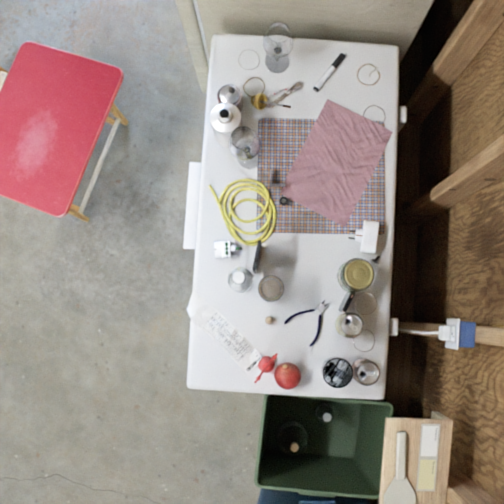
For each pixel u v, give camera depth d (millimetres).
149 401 2814
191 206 2039
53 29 2943
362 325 1876
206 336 1990
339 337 1989
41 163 2240
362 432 2705
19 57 2302
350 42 2061
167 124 2906
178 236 2868
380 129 2033
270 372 1981
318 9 1976
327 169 2024
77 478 2789
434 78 2301
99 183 2887
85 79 2258
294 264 2006
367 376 1861
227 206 2020
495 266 1806
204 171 2029
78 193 2884
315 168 2024
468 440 1917
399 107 2068
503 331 1436
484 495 1660
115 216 2876
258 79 2050
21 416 2810
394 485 1742
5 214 2878
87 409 2812
